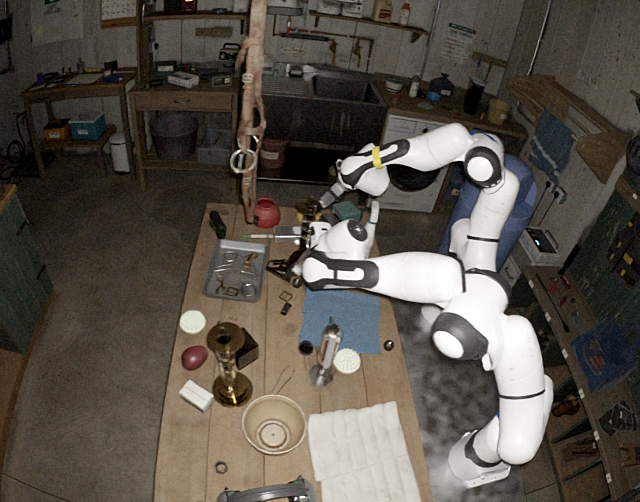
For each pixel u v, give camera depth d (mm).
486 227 1062
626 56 1537
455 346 664
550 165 1972
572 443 1577
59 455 1312
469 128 2698
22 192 2685
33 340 1714
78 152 3181
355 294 1350
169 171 3179
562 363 2058
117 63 2676
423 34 2765
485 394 1156
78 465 1313
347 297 1341
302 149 3352
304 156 3261
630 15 1389
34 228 2397
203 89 2453
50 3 1981
